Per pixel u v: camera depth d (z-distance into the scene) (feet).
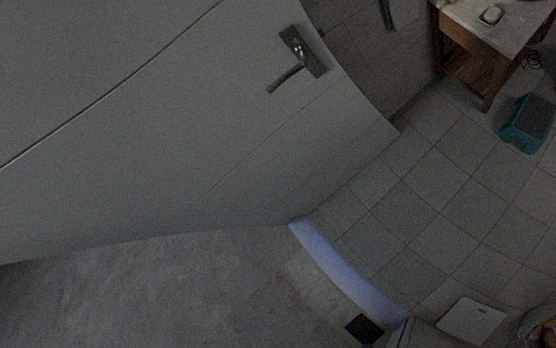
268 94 1.044
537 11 3.236
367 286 1.371
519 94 4.964
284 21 1.017
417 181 3.235
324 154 1.961
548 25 5.709
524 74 5.379
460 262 2.243
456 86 4.829
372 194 2.820
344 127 2.128
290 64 1.180
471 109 4.507
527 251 2.532
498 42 2.694
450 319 1.208
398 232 2.436
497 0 3.247
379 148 3.275
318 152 1.842
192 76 0.390
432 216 2.820
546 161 3.918
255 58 0.874
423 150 3.688
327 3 1.691
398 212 2.720
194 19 0.381
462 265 2.201
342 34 2.037
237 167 0.728
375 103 3.273
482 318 1.301
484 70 4.525
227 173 0.604
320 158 1.912
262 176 1.035
